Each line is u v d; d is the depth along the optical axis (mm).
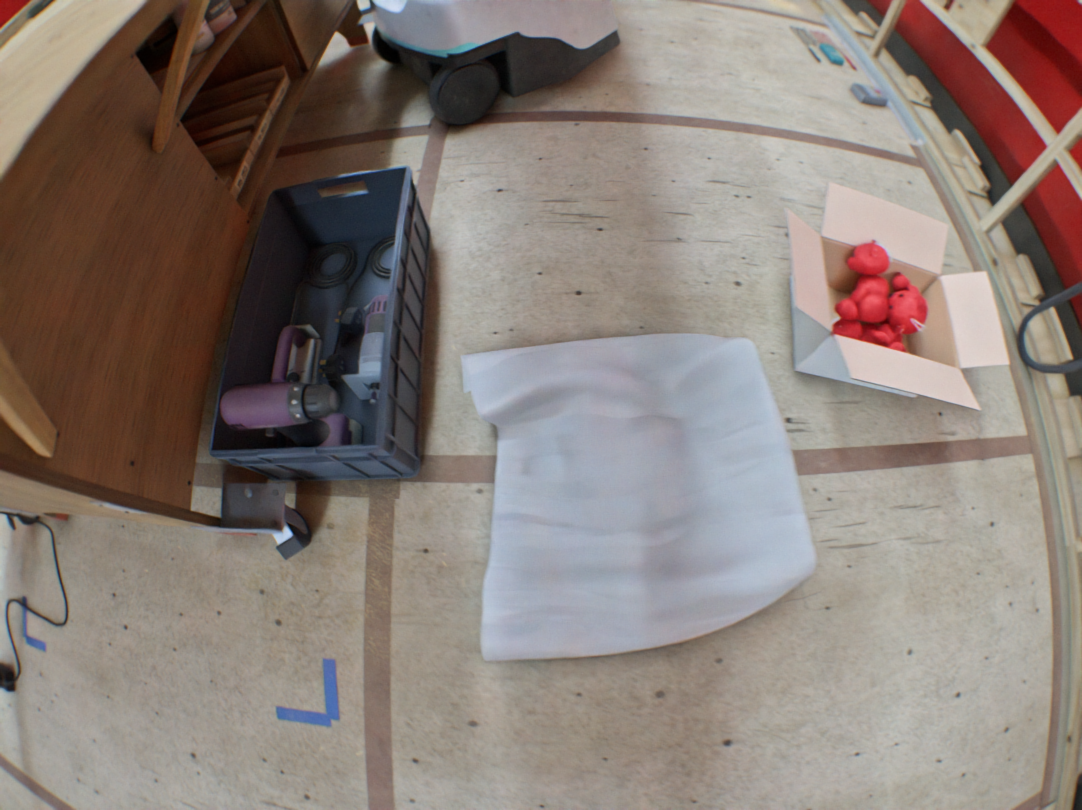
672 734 640
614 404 739
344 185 1034
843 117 1155
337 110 1154
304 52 864
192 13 312
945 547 725
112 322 430
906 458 790
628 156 1050
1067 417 799
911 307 705
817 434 811
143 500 473
